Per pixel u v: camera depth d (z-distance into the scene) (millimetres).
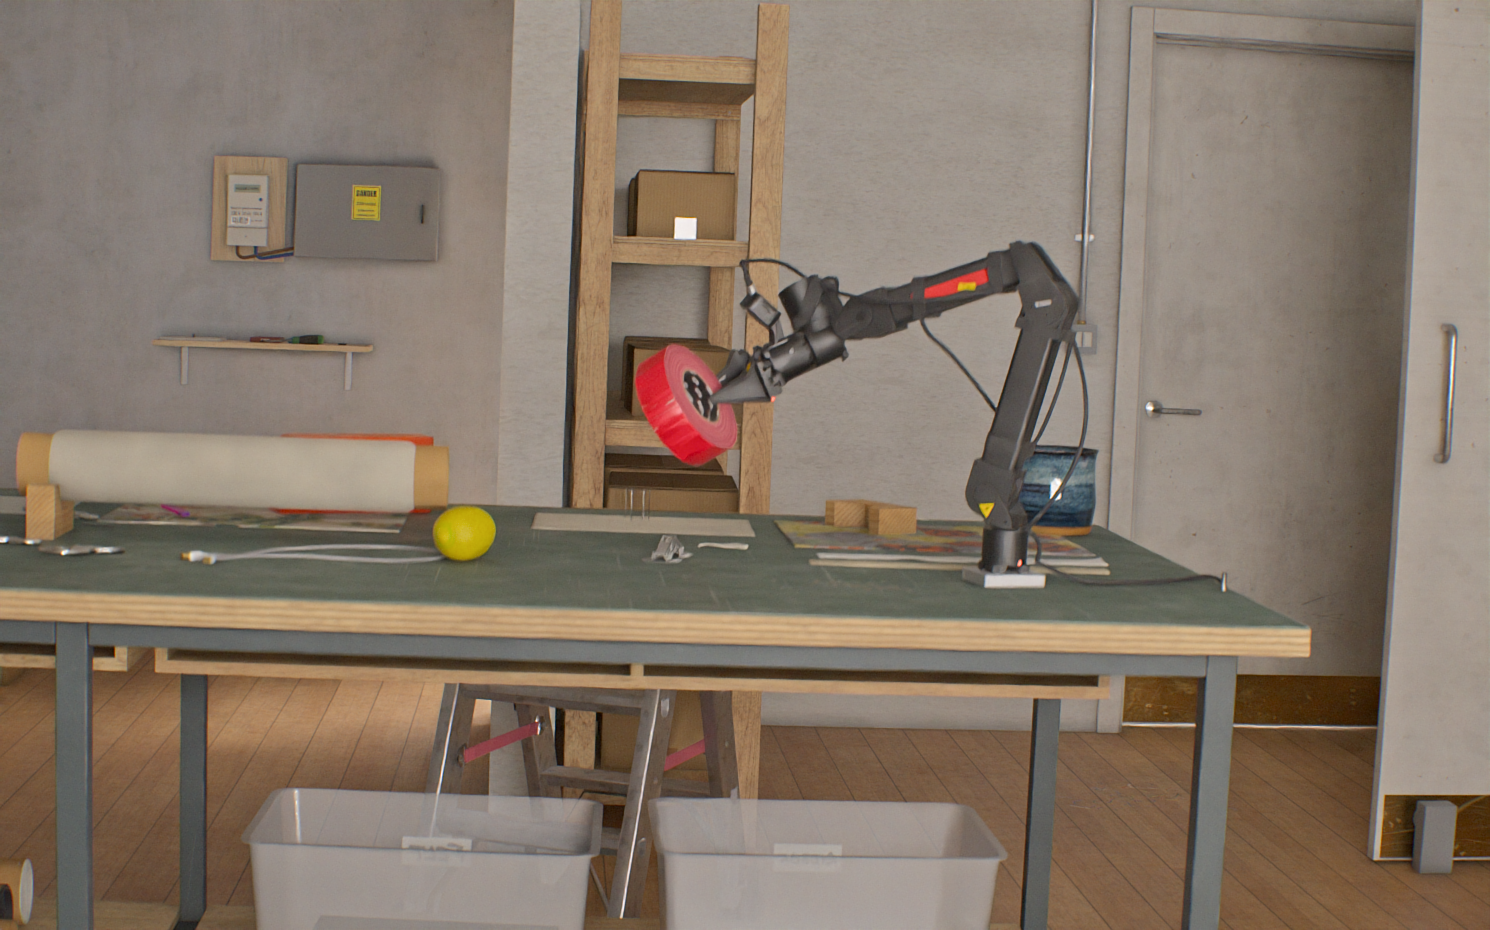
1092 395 7000
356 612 2824
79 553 3078
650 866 5281
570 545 3481
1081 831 5774
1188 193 7067
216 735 6491
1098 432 7011
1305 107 7072
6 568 2964
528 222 5178
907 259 6924
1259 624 2926
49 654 3384
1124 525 7024
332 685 7349
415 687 7383
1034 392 3180
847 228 6904
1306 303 7123
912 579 3245
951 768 6482
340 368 7887
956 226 6927
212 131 7788
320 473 3321
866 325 3243
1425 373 5416
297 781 5971
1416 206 5381
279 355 7868
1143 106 6922
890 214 6909
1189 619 2950
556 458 5227
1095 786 6306
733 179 5593
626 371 5904
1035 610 2982
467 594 2922
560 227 5184
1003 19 6886
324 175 7724
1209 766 2992
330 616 2822
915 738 6892
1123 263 6957
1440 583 5462
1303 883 5307
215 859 5146
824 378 6936
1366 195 7109
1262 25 6928
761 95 5352
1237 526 7166
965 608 2976
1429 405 5423
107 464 3297
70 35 7723
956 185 6917
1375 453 7180
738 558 3406
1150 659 2974
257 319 7852
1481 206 5393
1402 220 7125
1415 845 5451
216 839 5326
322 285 7859
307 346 7695
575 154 6826
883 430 6962
